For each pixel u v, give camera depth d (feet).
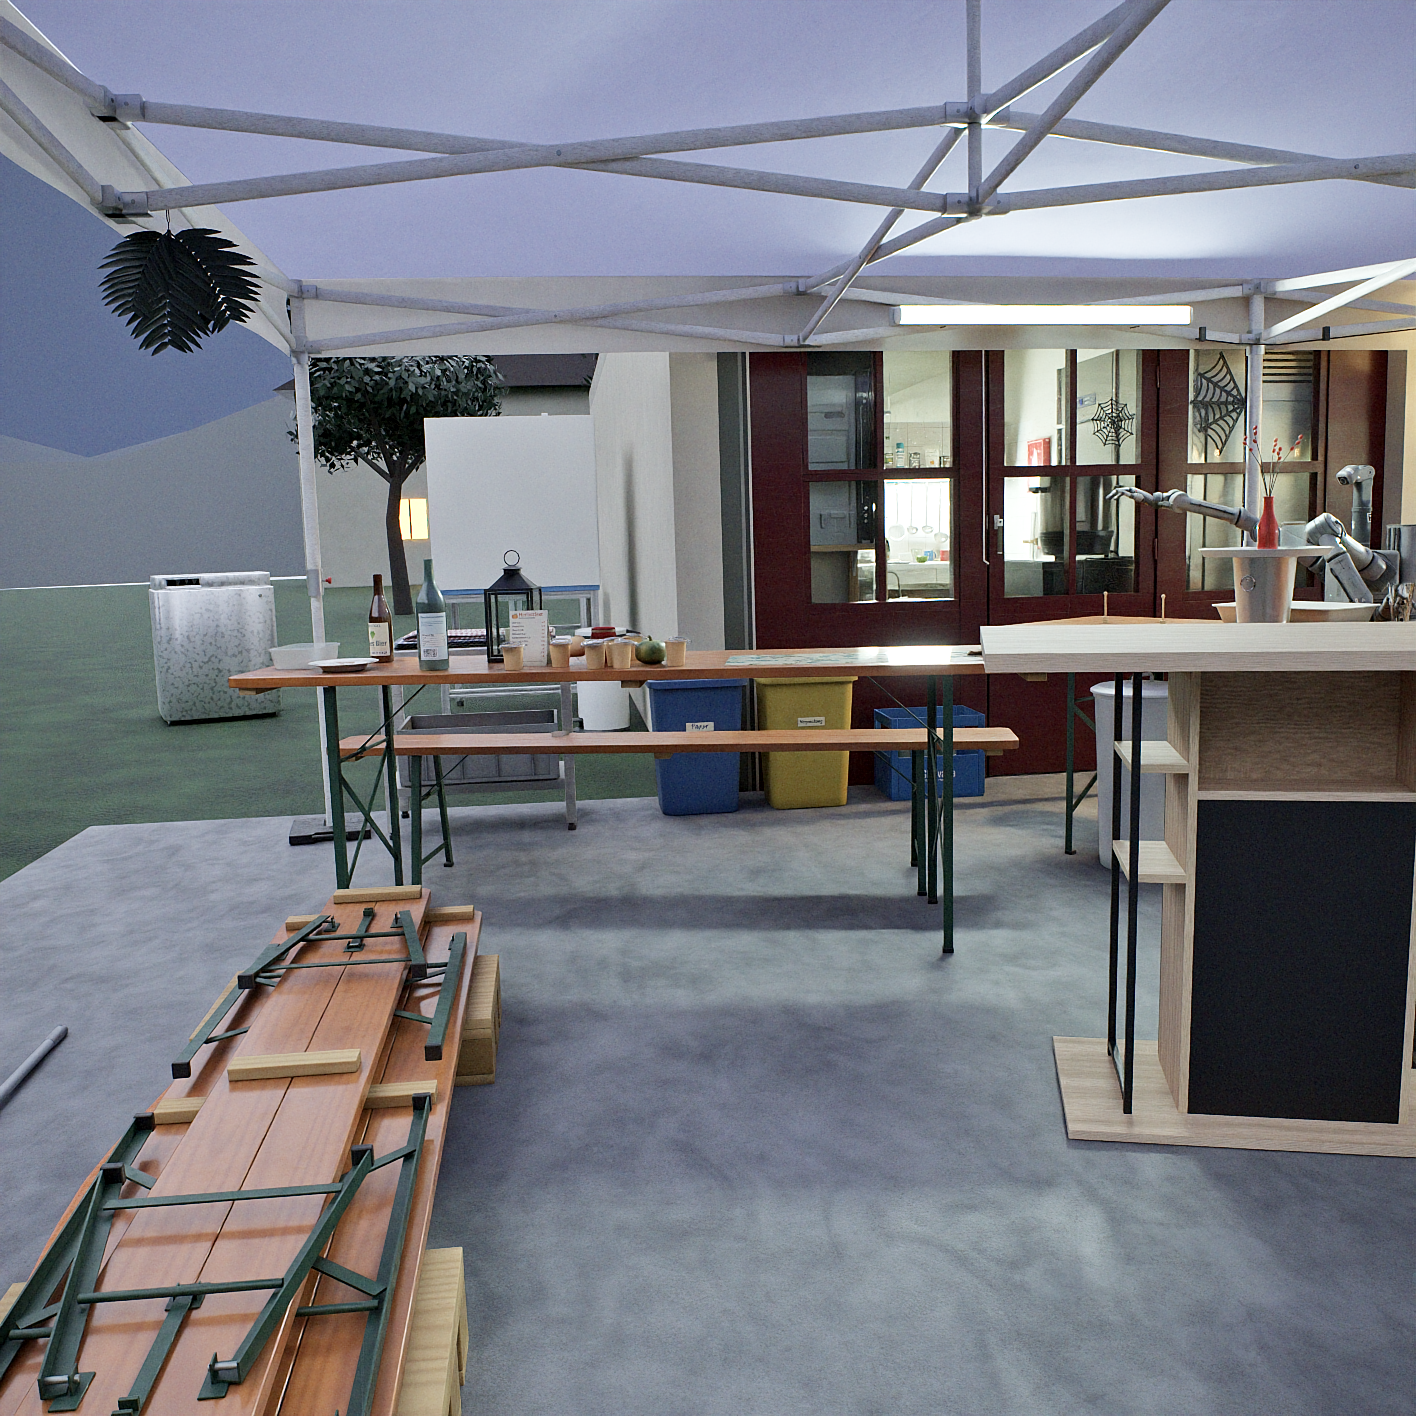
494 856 14.448
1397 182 9.684
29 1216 6.765
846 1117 7.731
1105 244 15.267
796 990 9.927
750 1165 7.171
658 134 8.878
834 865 13.639
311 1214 5.291
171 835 15.948
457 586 24.352
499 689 24.774
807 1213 6.639
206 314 8.939
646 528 22.073
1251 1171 6.902
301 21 8.507
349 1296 5.059
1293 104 12.663
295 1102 6.380
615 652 10.621
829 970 10.361
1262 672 7.401
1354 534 14.254
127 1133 6.198
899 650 11.557
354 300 14.992
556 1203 6.811
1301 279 15.411
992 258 15.542
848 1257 6.217
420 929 9.410
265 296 13.794
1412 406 17.774
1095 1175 6.928
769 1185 6.941
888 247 11.670
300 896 12.993
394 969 8.369
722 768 16.257
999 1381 5.253
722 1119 7.754
